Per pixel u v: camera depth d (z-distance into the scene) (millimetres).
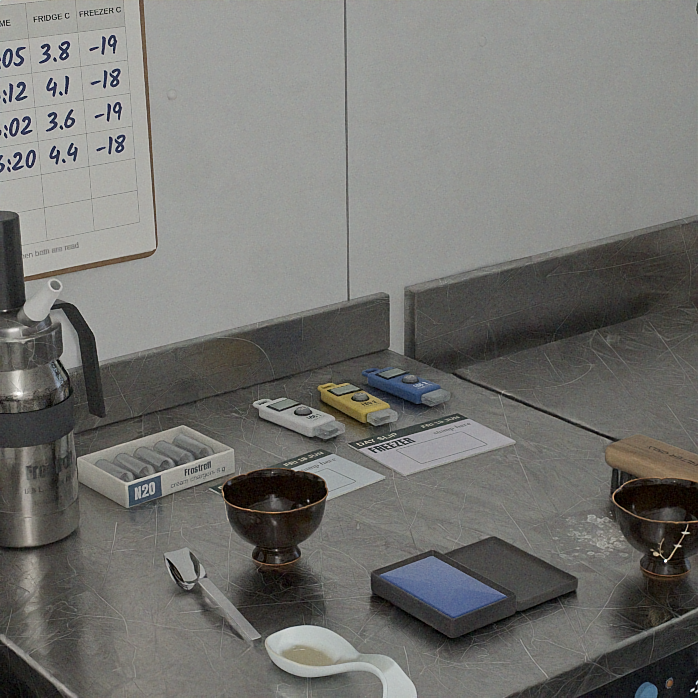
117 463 1460
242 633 1200
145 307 1601
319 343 1715
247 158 1629
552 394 1710
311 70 1648
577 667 1165
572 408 1674
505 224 1861
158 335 1618
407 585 1243
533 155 1860
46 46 1444
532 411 1605
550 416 1592
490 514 1391
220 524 1379
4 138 1440
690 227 2006
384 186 1742
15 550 1339
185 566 1289
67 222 1496
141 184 1532
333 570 1300
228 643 1196
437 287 1783
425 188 1777
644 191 1985
